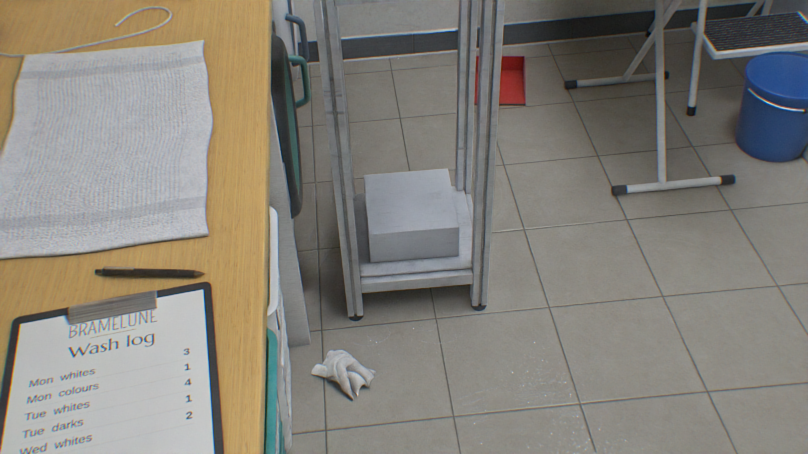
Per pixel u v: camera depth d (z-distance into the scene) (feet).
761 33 8.911
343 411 6.509
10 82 4.586
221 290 3.396
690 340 6.909
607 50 10.215
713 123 9.053
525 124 9.179
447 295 7.359
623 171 8.524
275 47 6.370
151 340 3.200
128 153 4.072
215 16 5.062
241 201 3.800
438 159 8.783
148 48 4.778
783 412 6.389
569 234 7.875
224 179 3.920
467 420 6.410
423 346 6.950
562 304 7.237
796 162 8.522
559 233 7.890
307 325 6.845
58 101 4.418
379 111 9.465
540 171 8.575
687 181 8.250
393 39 10.153
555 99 9.505
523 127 9.140
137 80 4.546
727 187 8.284
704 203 8.125
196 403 2.979
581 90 9.615
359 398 6.592
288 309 6.689
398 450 6.240
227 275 3.457
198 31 4.937
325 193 8.443
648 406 6.455
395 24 10.049
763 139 8.385
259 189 3.858
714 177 8.279
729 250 7.649
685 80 9.672
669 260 7.582
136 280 3.456
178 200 3.797
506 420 6.399
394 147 8.963
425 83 9.849
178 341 3.190
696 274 7.445
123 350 3.170
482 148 6.031
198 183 3.878
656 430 6.300
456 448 6.236
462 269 6.951
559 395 6.550
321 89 9.834
